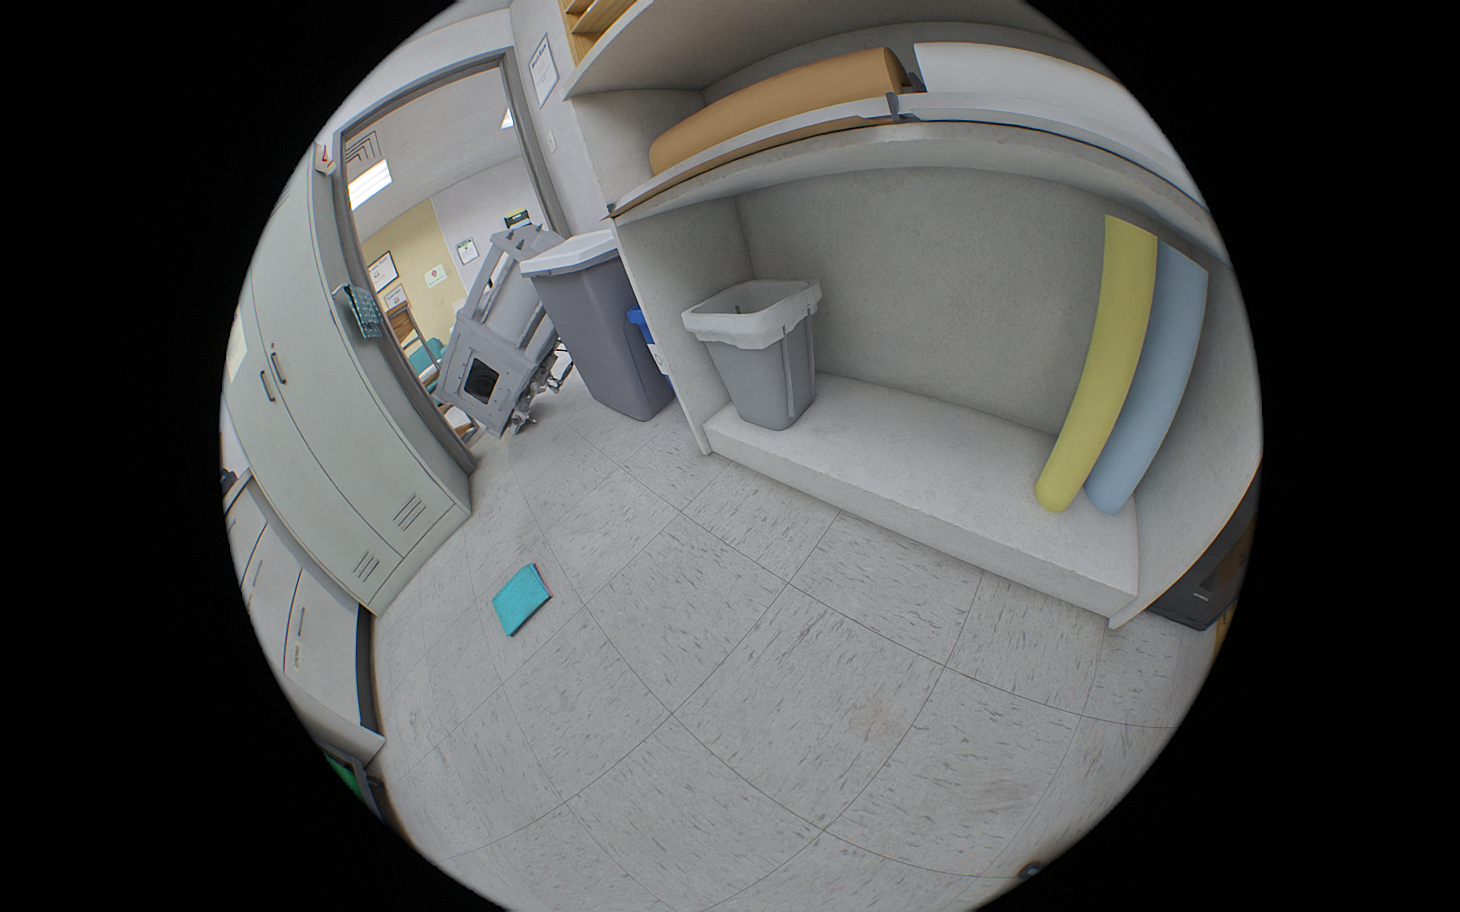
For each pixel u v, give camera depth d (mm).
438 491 804
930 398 649
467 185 2081
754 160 258
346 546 474
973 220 357
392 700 310
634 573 609
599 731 358
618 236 483
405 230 1710
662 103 401
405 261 1899
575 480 906
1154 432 177
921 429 587
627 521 727
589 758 316
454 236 2292
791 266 680
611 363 873
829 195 501
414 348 2398
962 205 353
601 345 828
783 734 328
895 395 688
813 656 413
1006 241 338
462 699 382
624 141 400
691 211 569
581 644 498
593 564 648
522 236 888
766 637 456
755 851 176
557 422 1264
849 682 366
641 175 458
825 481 587
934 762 226
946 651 349
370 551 570
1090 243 216
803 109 247
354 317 476
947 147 166
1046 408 448
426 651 478
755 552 587
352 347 437
